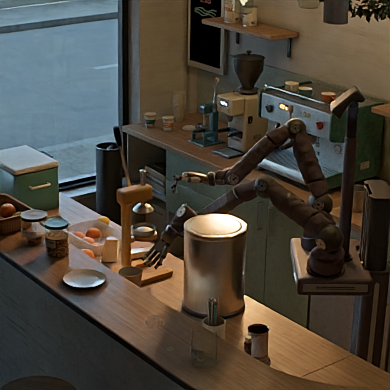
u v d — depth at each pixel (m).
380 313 4.274
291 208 4.110
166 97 6.832
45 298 4.312
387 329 4.954
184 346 3.462
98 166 6.300
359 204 5.097
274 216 5.493
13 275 4.535
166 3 6.605
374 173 5.534
